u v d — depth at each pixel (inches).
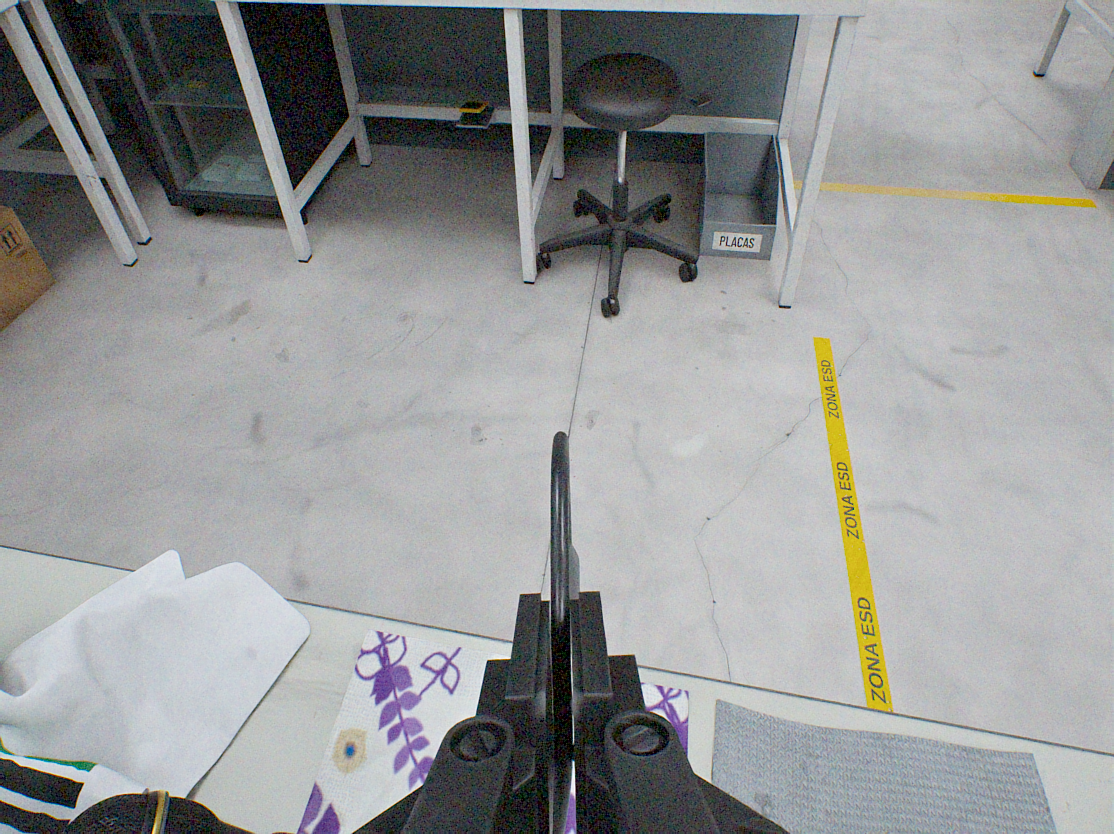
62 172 85.36
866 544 56.22
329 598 55.18
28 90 99.07
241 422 68.52
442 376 71.58
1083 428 63.18
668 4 59.01
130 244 86.65
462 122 89.01
